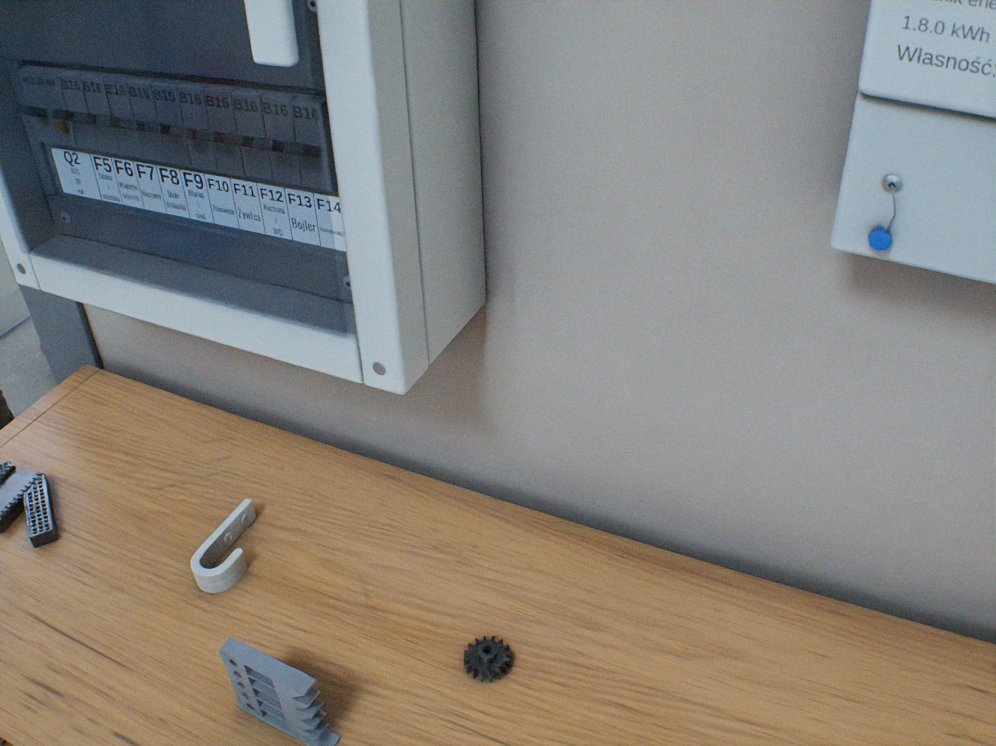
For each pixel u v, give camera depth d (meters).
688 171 0.426
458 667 0.484
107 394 0.689
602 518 0.584
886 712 0.450
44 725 0.449
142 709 0.460
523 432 0.571
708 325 0.469
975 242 0.336
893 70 0.309
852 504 0.492
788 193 0.410
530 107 0.443
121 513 0.582
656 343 0.490
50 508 0.573
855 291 0.422
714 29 0.382
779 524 0.523
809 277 0.429
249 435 0.647
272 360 0.639
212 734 0.449
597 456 0.555
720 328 0.467
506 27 0.424
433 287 0.454
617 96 0.420
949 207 0.334
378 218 0.395
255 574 0.540
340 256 0.454
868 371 0.442
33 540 0.552
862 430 0.463
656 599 0.520
